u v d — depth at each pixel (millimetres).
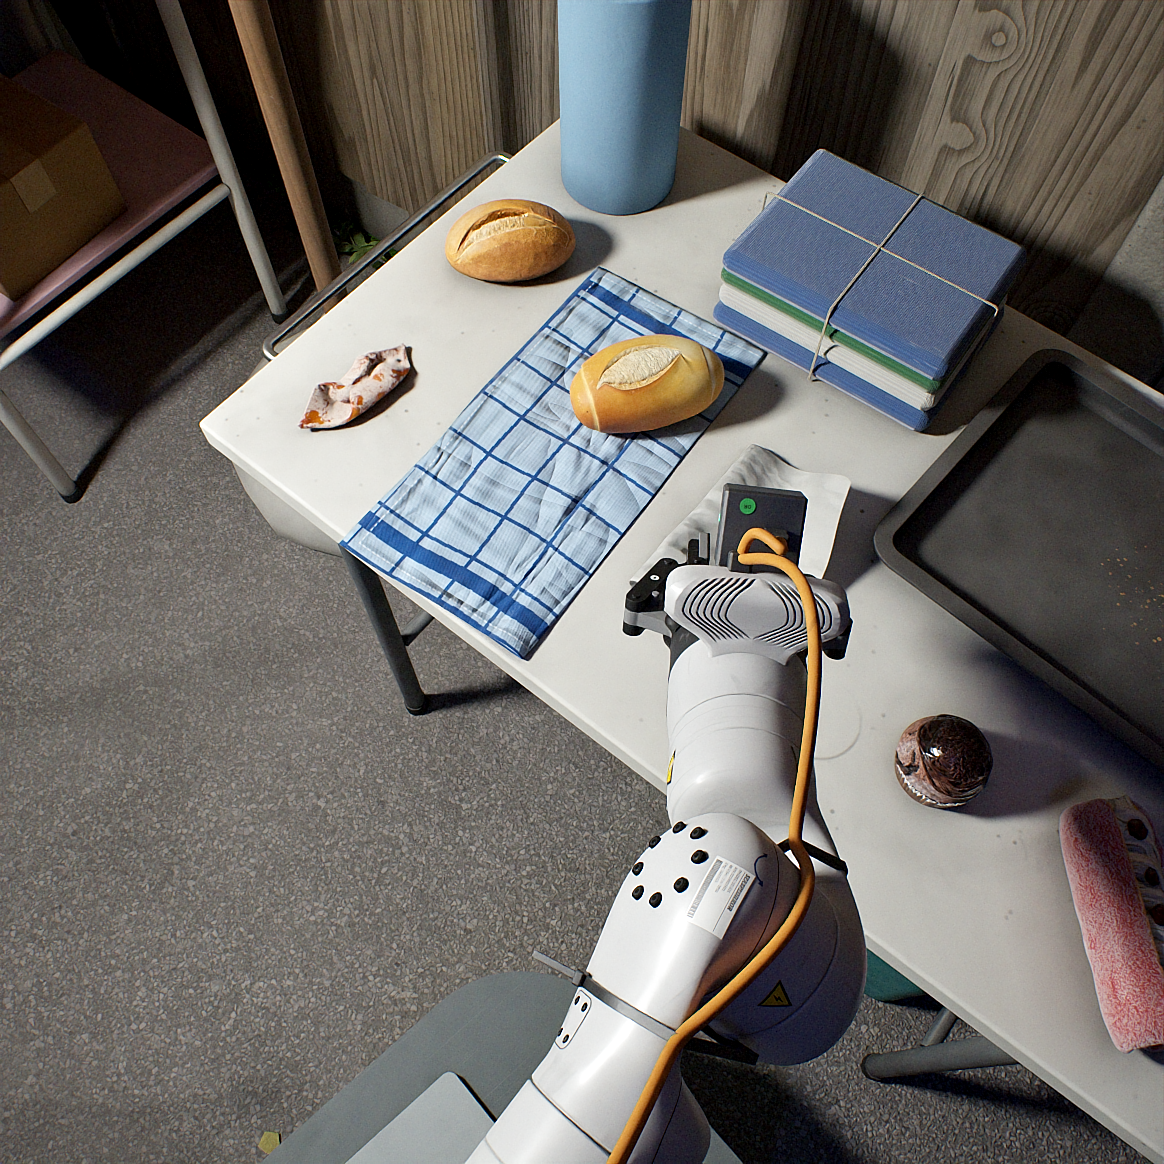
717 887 378
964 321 831
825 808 748
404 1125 1019
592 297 952
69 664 1566
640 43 836
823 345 881
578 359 921
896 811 747
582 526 846
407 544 838
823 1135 1290
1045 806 749
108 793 1478
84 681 1554
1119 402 885
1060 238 1001
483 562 831
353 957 1383
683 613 519
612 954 396
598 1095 365
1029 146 943
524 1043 1063
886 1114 1301
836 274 852
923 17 926
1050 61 883
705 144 1048
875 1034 1343
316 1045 1333
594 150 938
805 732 419
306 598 1618
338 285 1022
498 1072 1050
